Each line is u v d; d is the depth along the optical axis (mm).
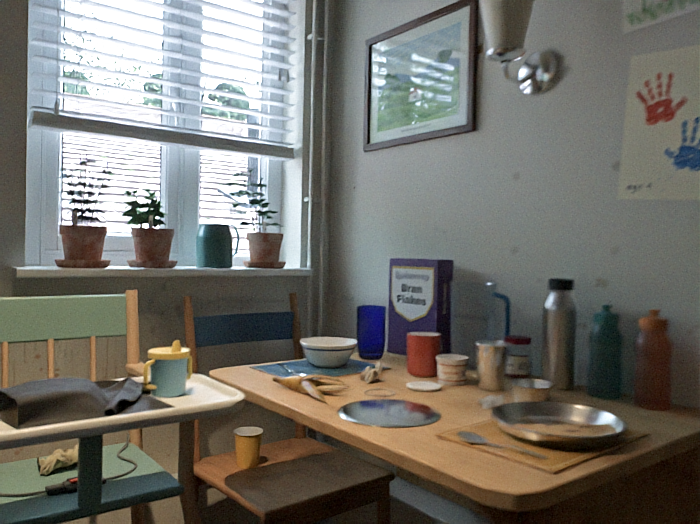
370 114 1942
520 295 1484
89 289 1652
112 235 1834
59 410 916
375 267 1927
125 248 1851
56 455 1239
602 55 1318
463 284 1477
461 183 1640
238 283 1923
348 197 2044
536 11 1454
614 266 1292
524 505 732
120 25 1719
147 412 932
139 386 1118
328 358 1437
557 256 1403
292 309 1903
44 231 1700
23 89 1543
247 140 2006
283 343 2029
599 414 1008
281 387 1262
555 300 1296
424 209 1753
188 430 1187
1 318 1293
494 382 1256
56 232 1733
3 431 821
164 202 1929
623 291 1276
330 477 1552
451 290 1535
